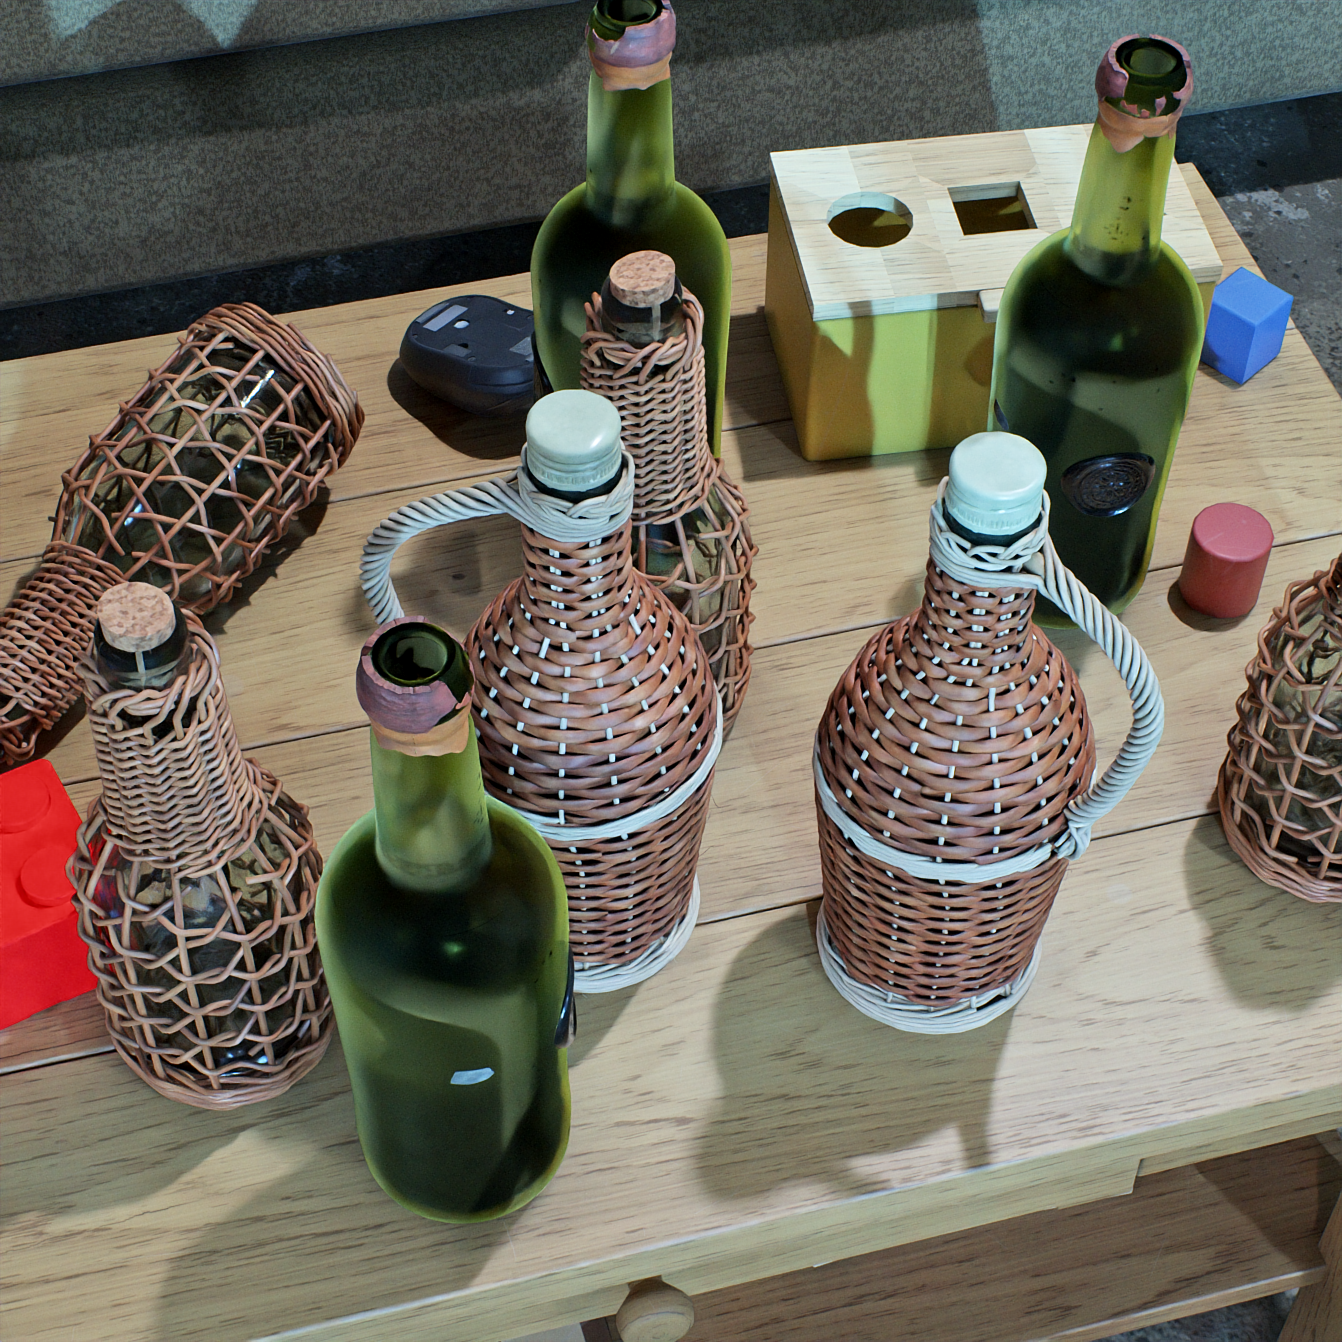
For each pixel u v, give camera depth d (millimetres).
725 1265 1041
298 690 1109
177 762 843
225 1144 962
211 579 1089
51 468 1197
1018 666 874
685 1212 945
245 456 1092
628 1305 989
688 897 1017
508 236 2017
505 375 1175
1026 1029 999
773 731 1096
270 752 1086
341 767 1081
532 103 1758
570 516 839
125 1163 956
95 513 1073
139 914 886
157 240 1762
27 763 1081
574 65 1744
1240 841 1039
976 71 1841
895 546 1168
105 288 1783
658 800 919
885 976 977
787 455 1207
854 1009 1004
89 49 1599
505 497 850
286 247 1796
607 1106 974
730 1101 976
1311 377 1245
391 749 757
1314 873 1028
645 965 1008
